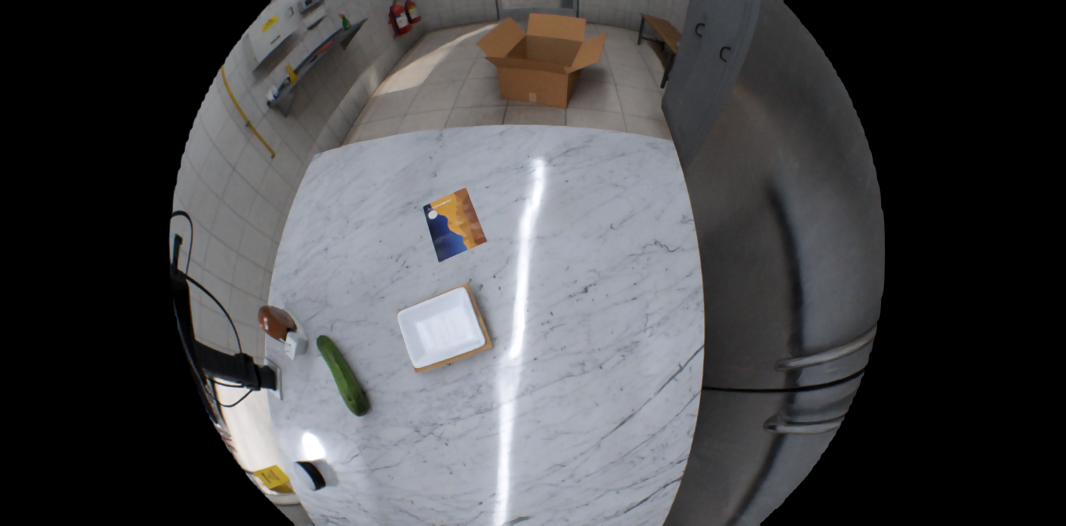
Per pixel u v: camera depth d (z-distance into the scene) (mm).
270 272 1129
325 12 779
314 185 540
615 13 2143
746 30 430
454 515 276
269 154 975
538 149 517
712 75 880
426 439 340
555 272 430
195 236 356
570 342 392
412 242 461
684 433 317
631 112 1683
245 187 810
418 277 438
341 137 1748
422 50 2269
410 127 1734
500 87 1665
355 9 1123
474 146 529
